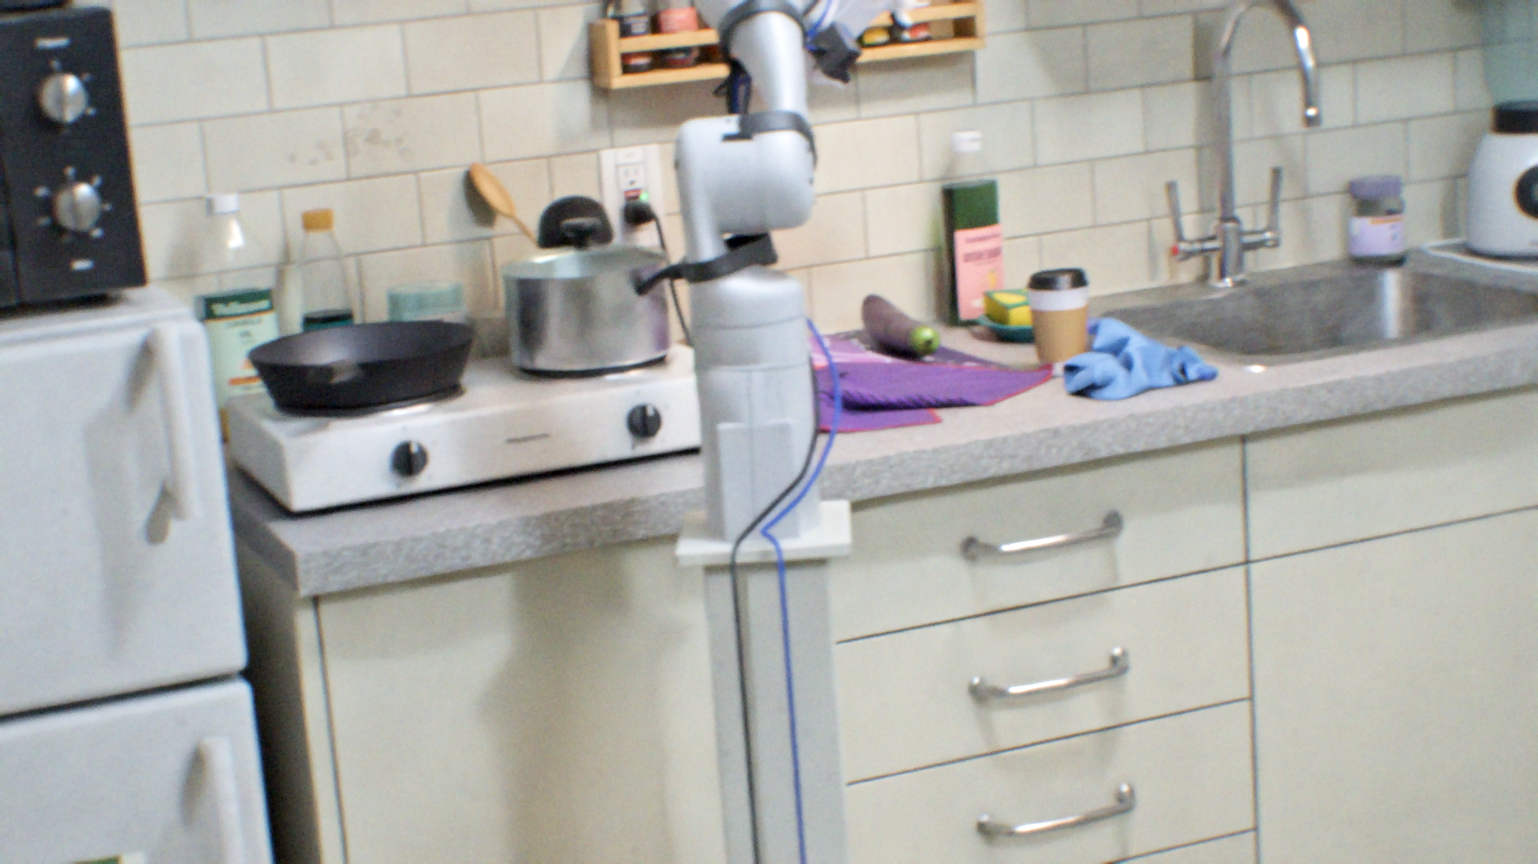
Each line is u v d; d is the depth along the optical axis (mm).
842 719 2614
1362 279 3305
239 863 2330
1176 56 3282
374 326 2692
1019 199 3235
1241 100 3328
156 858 2363
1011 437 2584
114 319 2331
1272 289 3258
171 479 2254
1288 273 3336
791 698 2121
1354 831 2874
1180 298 3221
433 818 2469
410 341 2683
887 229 3175
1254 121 3341
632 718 2528
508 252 3002
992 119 3202
